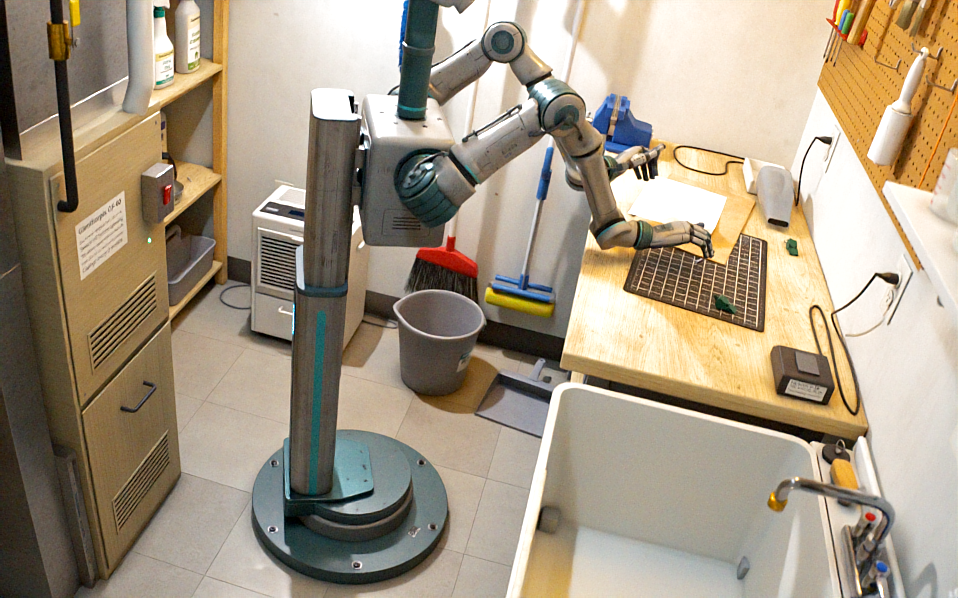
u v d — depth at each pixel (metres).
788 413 1.453
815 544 1.267
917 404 1.262
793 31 2.280
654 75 2.439
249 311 3.014
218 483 2.299
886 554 1.183
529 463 2.553
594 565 1.547
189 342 2.811
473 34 2.499
